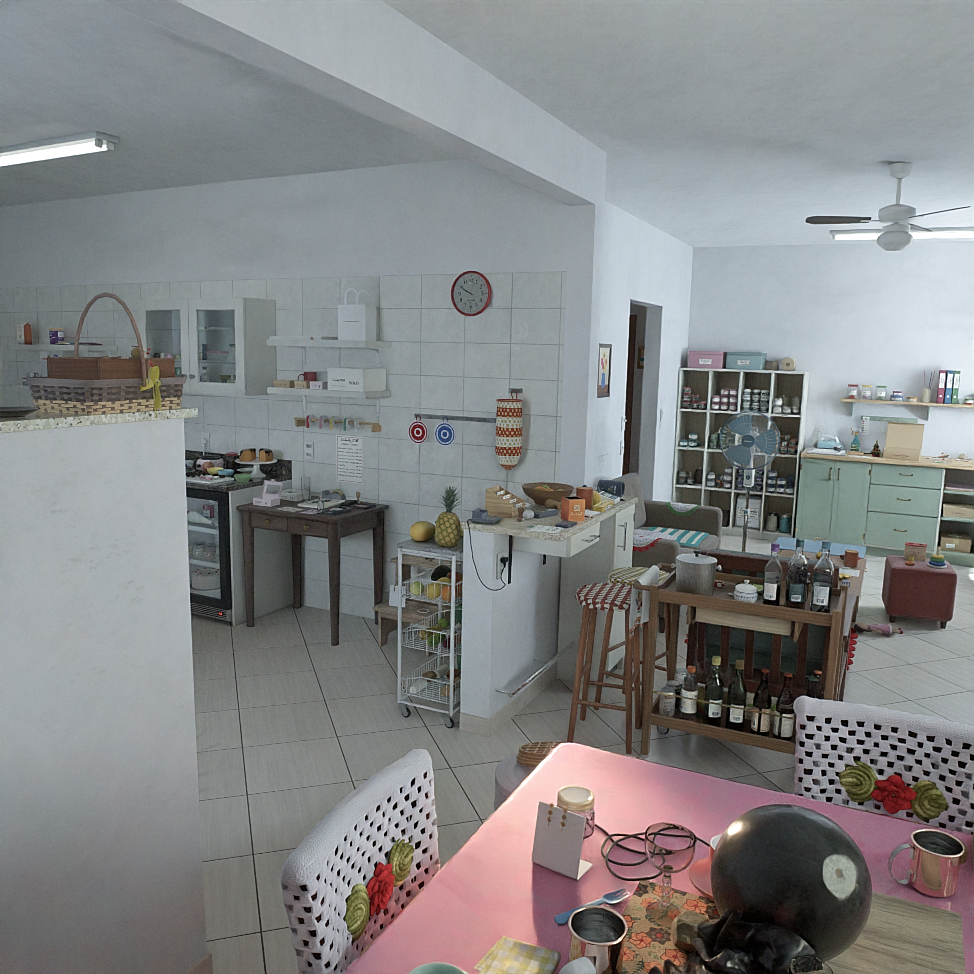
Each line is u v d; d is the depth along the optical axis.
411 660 4.786
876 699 4.355
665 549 5.210
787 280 8.076
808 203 5.847
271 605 5.579
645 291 7.088
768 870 1.278
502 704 3.969
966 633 5.444
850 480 7.540
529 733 3.899
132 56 3.136
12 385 6.879
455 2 2.608
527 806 1.811
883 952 1.377
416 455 5.185
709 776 1.942
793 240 7.713
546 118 3.808
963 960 1.355
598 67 3.184
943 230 6.632
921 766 1.836
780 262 8.083
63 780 1.826
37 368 6.705
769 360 8.251
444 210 4.880
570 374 4.665
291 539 5.614
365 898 1.452
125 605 1.942
